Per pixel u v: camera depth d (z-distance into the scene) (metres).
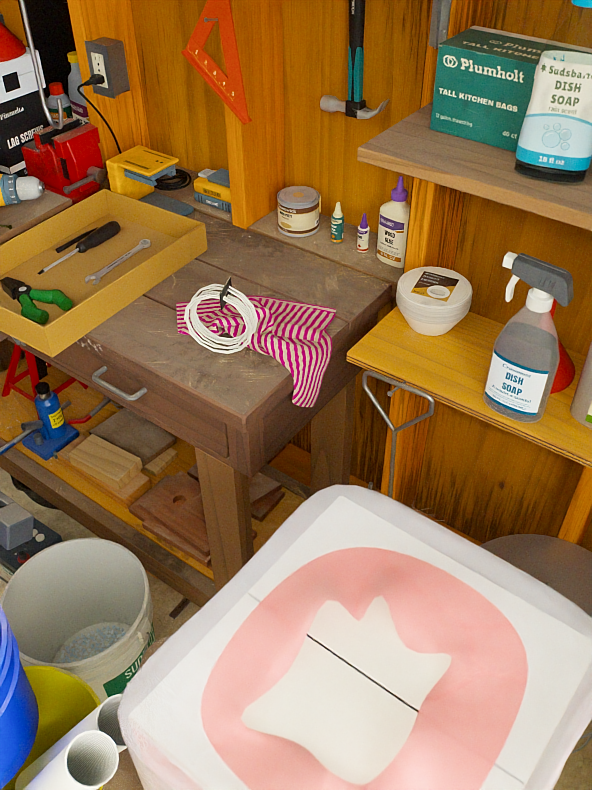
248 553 1.441
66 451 1.917
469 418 1.621
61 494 1.858
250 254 1.426
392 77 1.274
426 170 0.924
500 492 1.692
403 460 1.655
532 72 0.878
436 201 1.222
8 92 1.528
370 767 0.672
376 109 1.273
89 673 1.431
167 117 1.662
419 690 0.727
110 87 1.509
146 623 1.494
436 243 1.297
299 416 1.290
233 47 1.236
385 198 1.428
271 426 1.217
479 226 1.337
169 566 1.696
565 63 0.791
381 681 0.735
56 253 1.427
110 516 1.805
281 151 1.500
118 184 1.500
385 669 0.744
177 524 1.715
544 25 1.076
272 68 1.370
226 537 1.412
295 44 1.353
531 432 1.061
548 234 1.263
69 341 1.210
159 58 1.575
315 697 0.723
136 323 1.261
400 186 1.296
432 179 0.926
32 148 1.566
